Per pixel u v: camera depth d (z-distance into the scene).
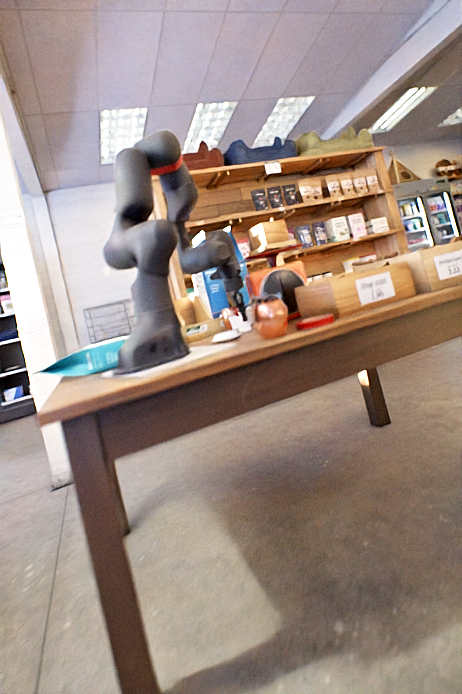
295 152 3.890
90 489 0.837
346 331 1.036
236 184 4.053
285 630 0.981
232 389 0.967
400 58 4.966
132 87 4.346
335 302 1.134
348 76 5.301
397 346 1.132
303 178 4.309
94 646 1.079
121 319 6.036
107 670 0.993
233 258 1.445
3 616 1.297
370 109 5.799
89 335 5.349
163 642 1.036
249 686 0.863
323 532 1.320
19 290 2.383
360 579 1.082
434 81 6.072
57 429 2.353
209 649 0.981
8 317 5.542
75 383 1.151
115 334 5.982
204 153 3.628
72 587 1.358
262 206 3.711
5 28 3.266
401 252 4.135
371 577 1.080
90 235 6.048
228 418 0.955
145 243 1.034
